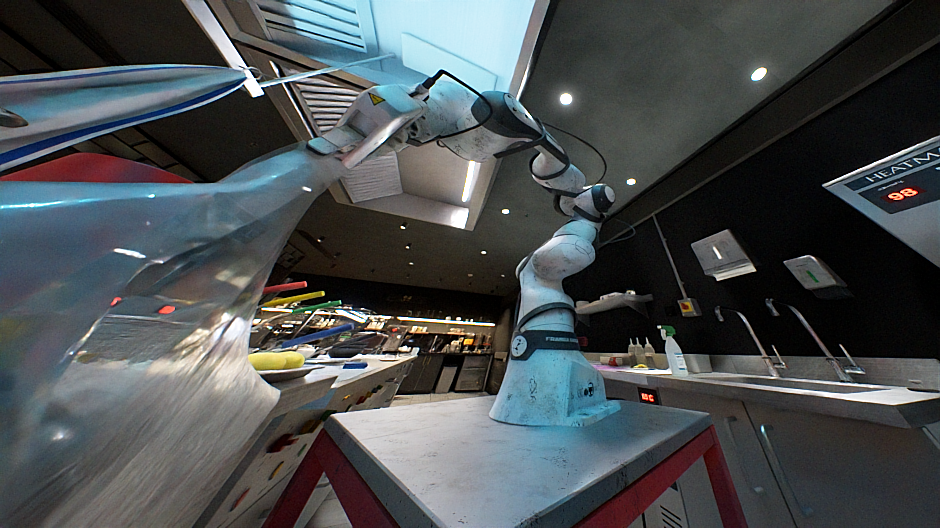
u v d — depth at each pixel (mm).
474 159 440
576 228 587
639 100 1513
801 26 1158
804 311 974
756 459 564
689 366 1097
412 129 333
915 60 965
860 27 1153
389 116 227
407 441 217
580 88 1454
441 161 1787
